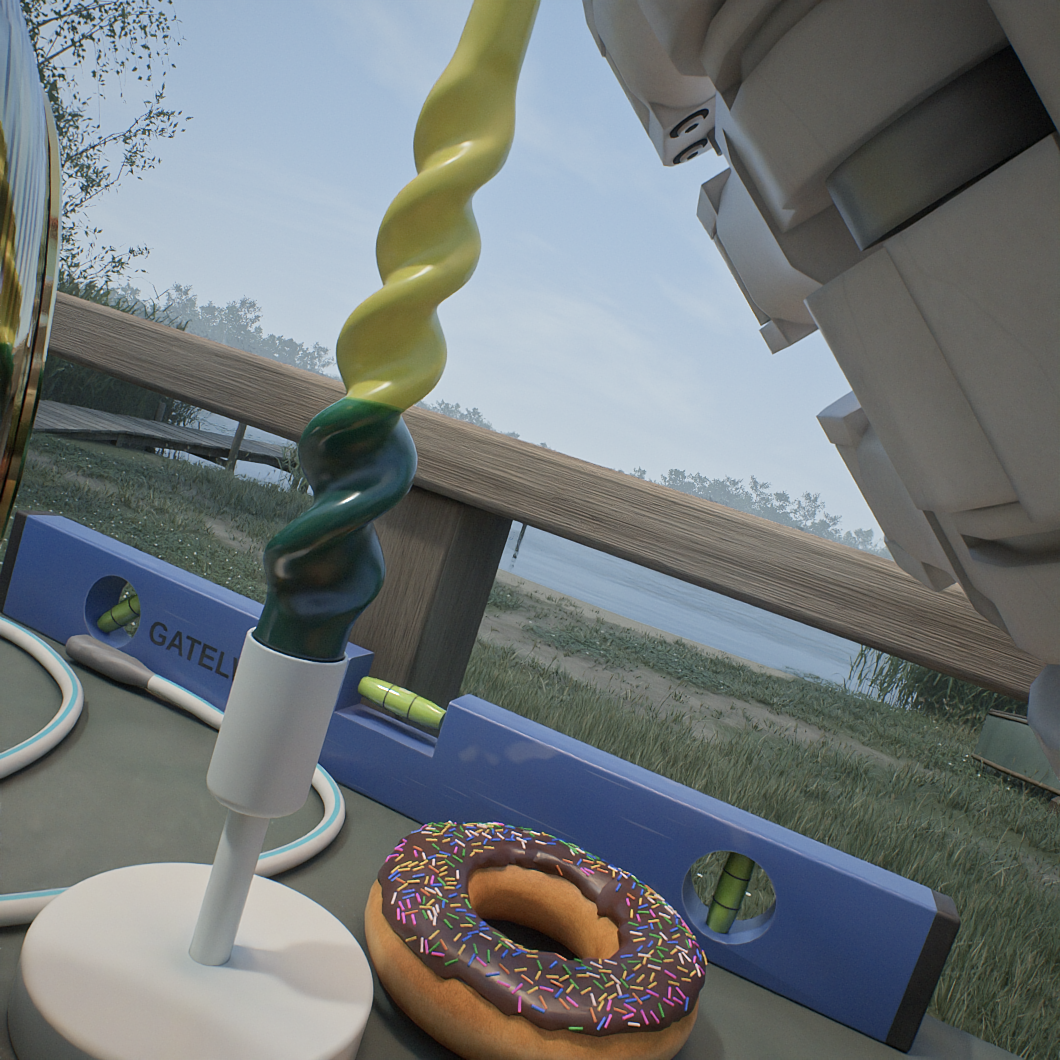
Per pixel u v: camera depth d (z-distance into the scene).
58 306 0.473
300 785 0.205
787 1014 0.305
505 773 0.350
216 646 0.394
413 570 0.410
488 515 0.431
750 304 0.077
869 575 0.335
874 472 0.059
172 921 0.222
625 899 0.283
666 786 0.340
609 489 0.369
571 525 0.375
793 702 8.479
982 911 4.061
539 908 0.292
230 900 0.209
